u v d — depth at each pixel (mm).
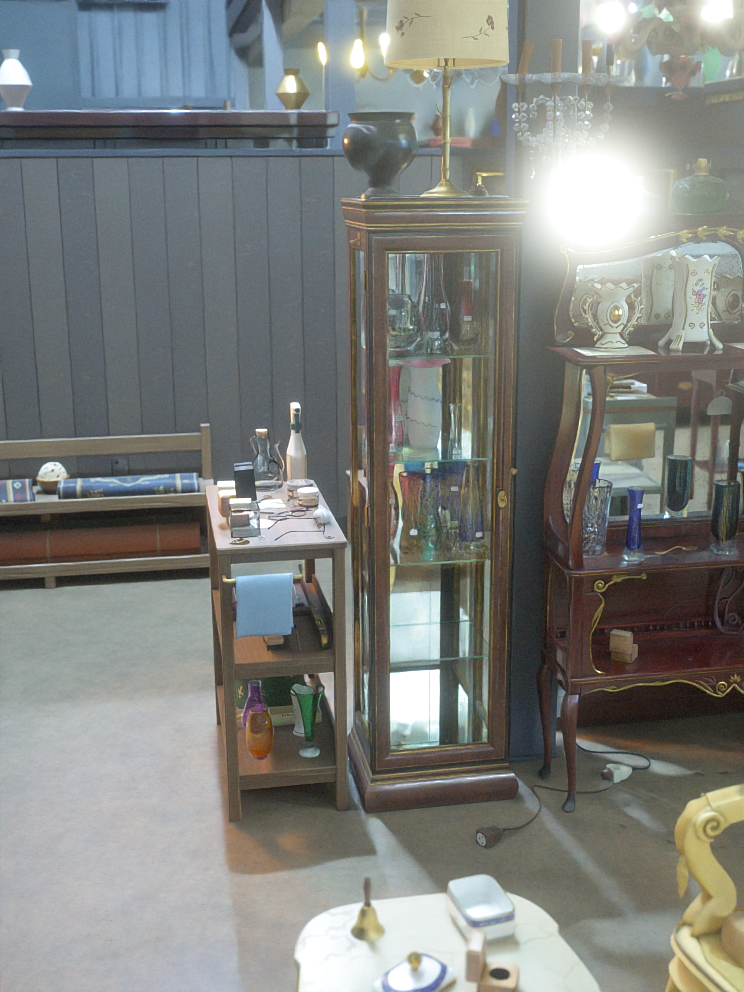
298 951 2073
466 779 3434
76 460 5633
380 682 3329
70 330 5485
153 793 3525
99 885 3066
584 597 3244
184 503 5305
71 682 4306
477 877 2198
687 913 2263
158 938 2850
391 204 2999
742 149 5838
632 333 3321
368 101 14094
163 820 3376
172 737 3877
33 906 2978
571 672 3287
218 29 13579
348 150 3109
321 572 5487
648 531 3477
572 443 3368
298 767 3378
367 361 3124
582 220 3514
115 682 4304
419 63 3268
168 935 2861
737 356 3137
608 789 3530
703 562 3270
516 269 3112
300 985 1986
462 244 3074
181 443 5642
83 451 5569
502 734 3437
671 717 3978
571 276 3250
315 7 8922
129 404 5614
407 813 3405
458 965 2033
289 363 5702
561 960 2044
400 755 3405
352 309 3344
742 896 2999
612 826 3328
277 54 9901
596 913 2936
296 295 5629
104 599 5153
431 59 3274
